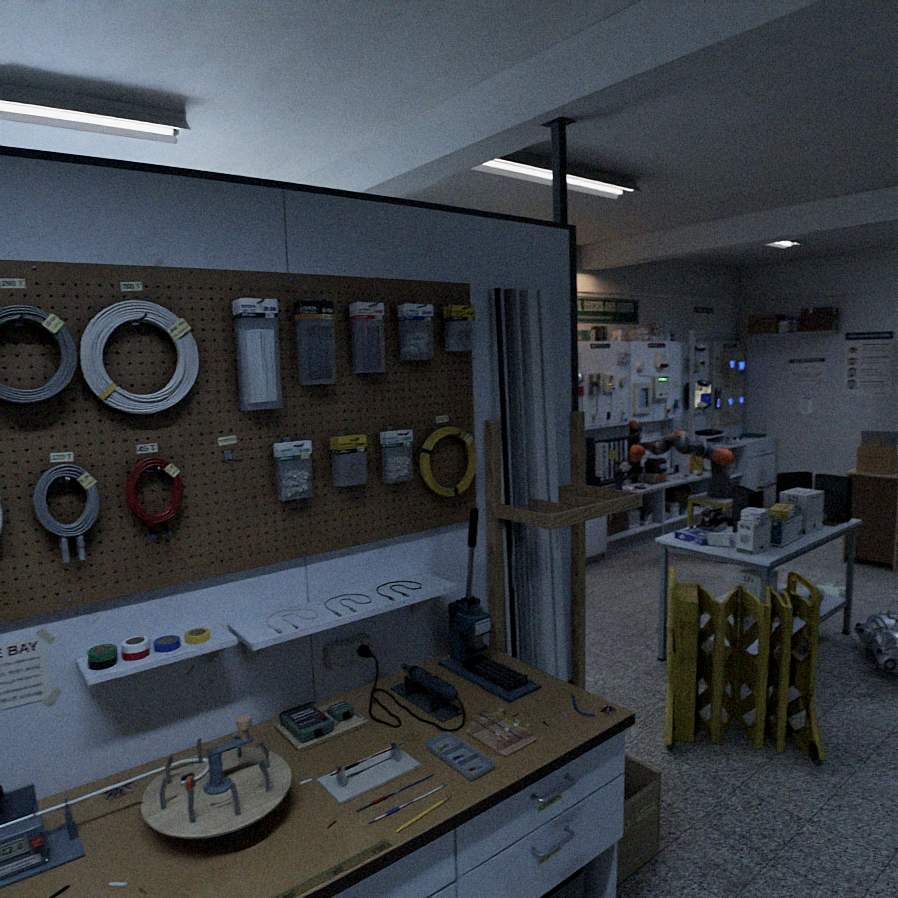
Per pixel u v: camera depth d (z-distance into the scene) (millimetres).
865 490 5421
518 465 2221
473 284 2123
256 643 1578
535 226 2274
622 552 6191
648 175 3910
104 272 1438
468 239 2096
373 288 1869
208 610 1671
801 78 2520
